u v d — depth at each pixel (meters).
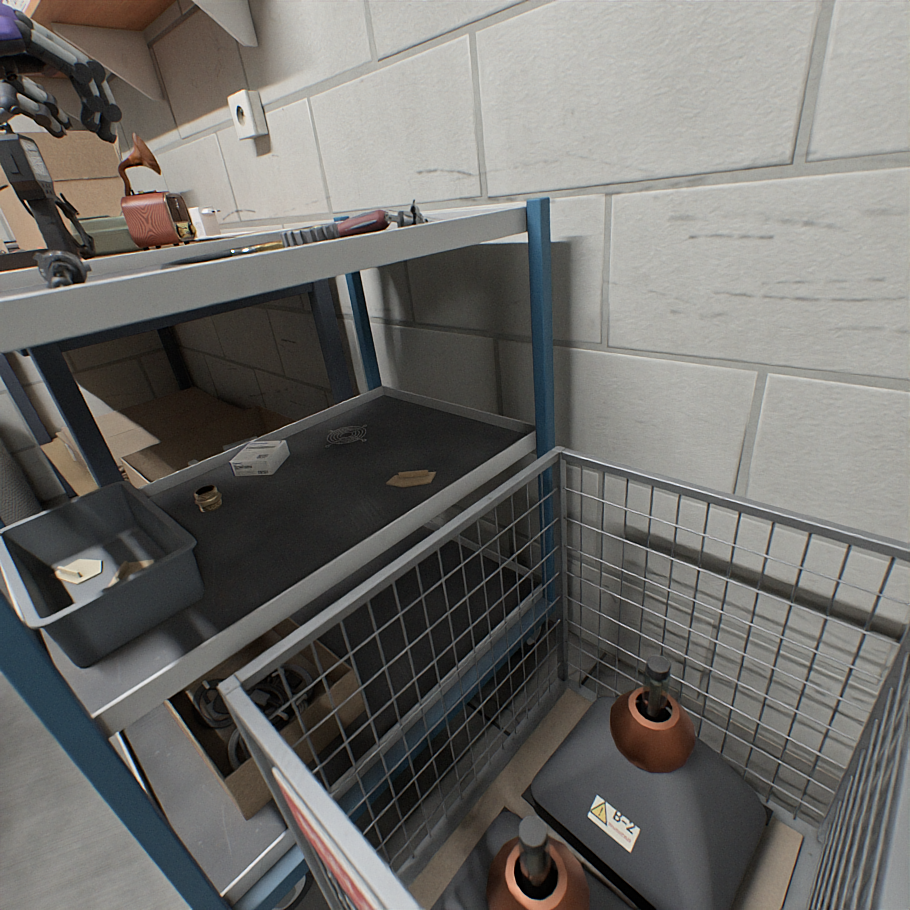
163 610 0.575
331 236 0.626
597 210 0.712
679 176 0.626
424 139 0.865
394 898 0.284
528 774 0.812
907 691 0.424
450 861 0.718
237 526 0.743
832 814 0.662
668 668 0.581
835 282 0.564
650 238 0.679
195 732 0.840
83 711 0.423
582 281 0.773
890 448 0.593
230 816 0.718
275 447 0.903
